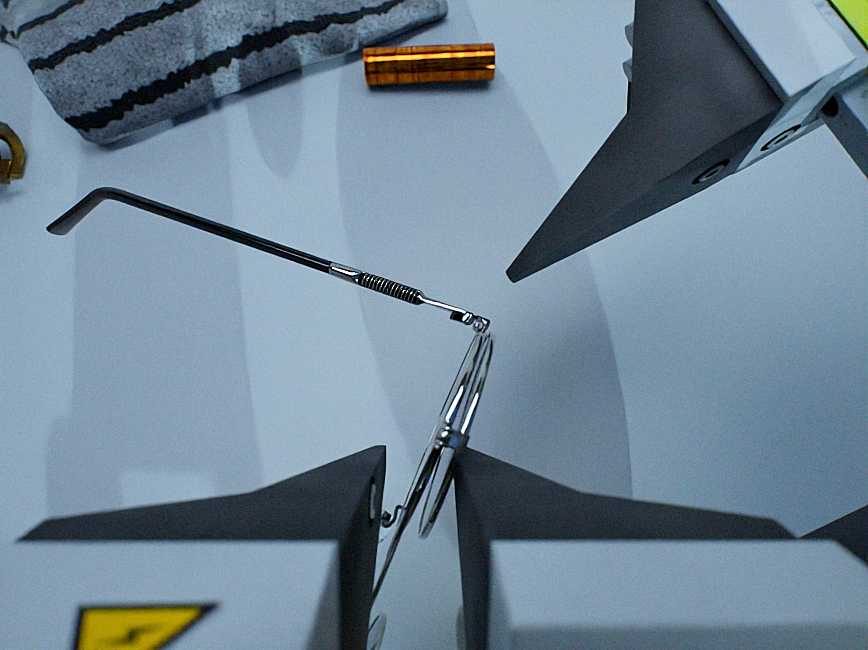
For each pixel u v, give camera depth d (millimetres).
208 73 247
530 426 220
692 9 91
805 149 267
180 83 244
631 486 214
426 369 227
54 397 219
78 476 210
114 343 227
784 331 236
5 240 240
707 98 89
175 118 263
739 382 229
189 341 228
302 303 235
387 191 253
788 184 260
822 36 81
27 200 247
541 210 252
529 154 262
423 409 221
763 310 239
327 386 223
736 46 88
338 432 218
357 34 265
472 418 90
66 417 217
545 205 253
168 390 221
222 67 248
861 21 88
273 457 214
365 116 266
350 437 217
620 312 237
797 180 261
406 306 235
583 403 224
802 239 251
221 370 224
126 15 235
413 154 260
